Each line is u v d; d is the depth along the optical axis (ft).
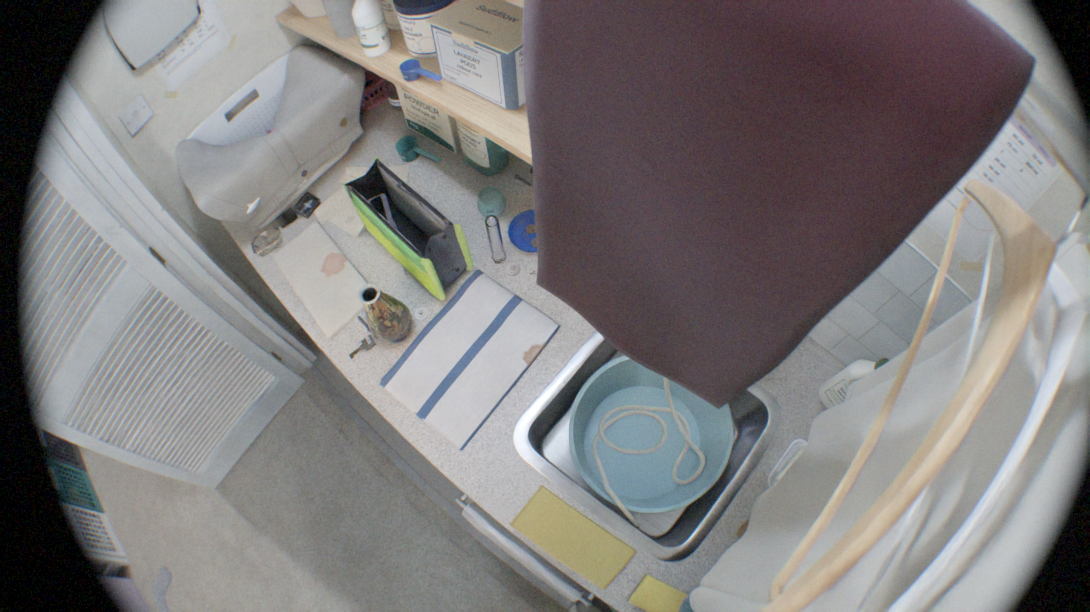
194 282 3.809
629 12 0.749
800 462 2.368
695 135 0.867
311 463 5.661
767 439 3.029
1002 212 0.791
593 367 3.568
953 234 1.150
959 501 0.857
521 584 5.126
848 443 1.971
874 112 0.576
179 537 4.930
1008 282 0.626
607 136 1.065
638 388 3.690
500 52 2.320
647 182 1.082
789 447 2.938
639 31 0.770
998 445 0.835
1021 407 0.819
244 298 4.551
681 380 1.783
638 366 3.463
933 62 0.459
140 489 5.152
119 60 2.254
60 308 2.291
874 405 1.922
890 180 0.647
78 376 2.666
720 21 0.637
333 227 3.721
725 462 3.035
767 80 0.666
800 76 0.619
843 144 0.663
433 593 5.025
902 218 0.682
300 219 3.761
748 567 1.814
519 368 3.234
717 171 0.897
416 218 3.479
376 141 4.122
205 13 2.755
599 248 1.483
